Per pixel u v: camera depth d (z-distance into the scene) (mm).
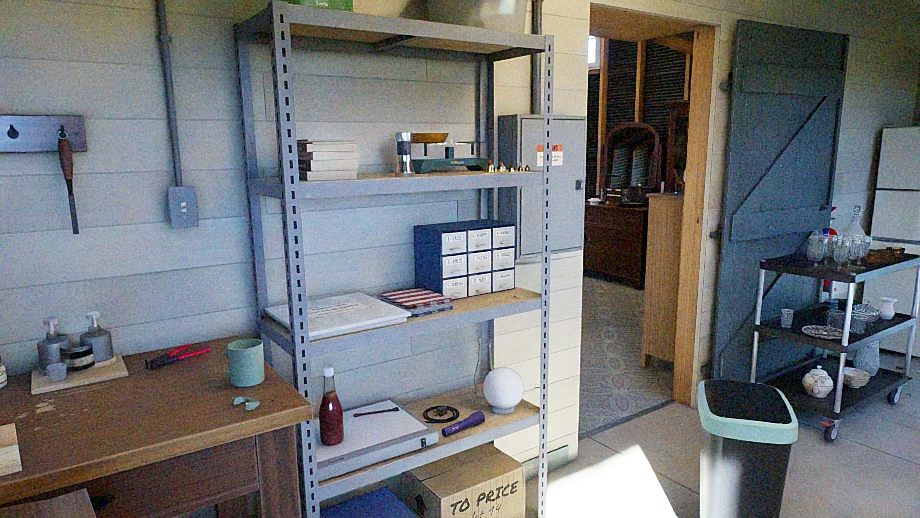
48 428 1234
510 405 2112
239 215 1805
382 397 2189
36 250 1534
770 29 3056
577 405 2801
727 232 3142
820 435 3048
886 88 4104
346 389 2100
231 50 1723
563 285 2628
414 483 2138
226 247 1798
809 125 3327
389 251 2113
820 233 3556
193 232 1739
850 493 2542
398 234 2123
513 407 2168
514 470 2167
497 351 2470
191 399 1368
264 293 1864
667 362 4093
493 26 1846
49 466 1085
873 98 4018
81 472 1096
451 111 2170
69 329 1601
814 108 3357
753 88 3033
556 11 2374
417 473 2151
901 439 2997
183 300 1752
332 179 1633
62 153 1493
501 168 1969
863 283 4371
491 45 2016
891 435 3039
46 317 1568
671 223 3697
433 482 2096
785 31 3119
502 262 2126
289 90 1470
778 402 2031
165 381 1477
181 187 1666
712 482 1990
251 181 1741
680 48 3318
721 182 3180
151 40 1607
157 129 1647
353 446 1814
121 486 1174
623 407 3401
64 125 1512
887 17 3956
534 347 2586
